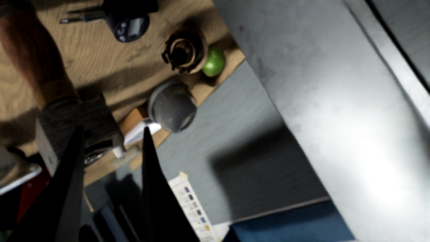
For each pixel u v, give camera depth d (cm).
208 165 75.8
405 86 35.6
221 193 75.9
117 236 108.9
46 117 12.0
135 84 39.1
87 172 73.8
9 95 22.8
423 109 35.0
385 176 6.6
